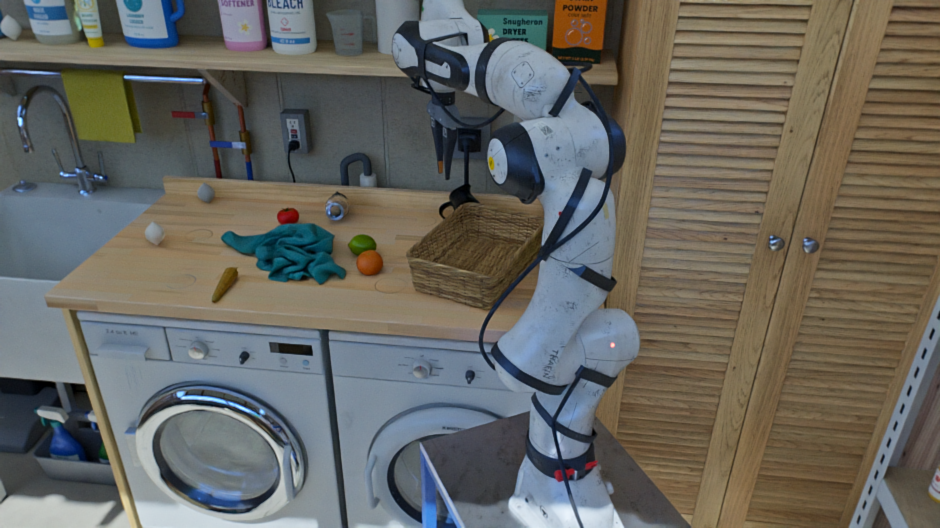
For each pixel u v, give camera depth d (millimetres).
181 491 1936
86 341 1766
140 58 1807
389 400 1736
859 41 1411
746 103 1501
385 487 1822
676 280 1728
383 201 2081
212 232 1941
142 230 1950
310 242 1746
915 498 1228
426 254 1723
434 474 1417
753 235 1647
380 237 1919
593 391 1194
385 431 1754
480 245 1871
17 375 1993
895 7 1385
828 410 1847
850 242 1623
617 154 1090
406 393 1718
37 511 2282
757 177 1572
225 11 1825
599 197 1025
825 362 1787
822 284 1678
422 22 1322
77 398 2751
